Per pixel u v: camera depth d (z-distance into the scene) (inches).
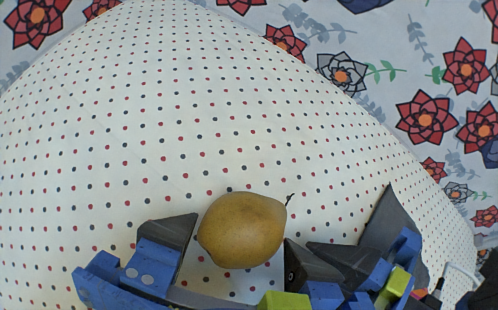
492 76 4.99
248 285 6.85
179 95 9.34
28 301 3.75
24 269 4.31
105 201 6.72
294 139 9.96
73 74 8.30
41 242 5.14
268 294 3.26
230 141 9.05
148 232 3.89
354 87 11.87
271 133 9.75
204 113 9.29
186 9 12.36
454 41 5.77
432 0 5.22
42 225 5.42
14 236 4.65
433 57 7.24
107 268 3.25
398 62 8.89
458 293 8.78
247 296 6.66
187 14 12.11
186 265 6.65
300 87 11.58
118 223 6.56
